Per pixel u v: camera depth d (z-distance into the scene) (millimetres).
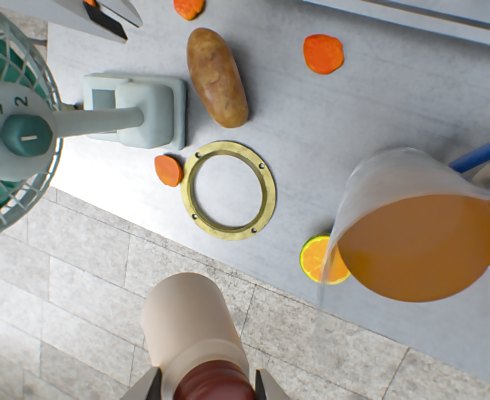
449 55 305
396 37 314
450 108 315
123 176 460
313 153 368
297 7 334
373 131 343
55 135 238
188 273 240
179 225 452
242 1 350
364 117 342
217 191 419
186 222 447
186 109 403
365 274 261
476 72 301
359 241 256
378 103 334
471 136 316
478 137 314
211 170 414
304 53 340
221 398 142
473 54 299
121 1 214
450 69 307
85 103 415
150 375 159
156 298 221
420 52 311
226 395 143
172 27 381
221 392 143
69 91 451
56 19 203
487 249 229
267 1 342
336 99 346
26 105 212
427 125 325
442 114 319
